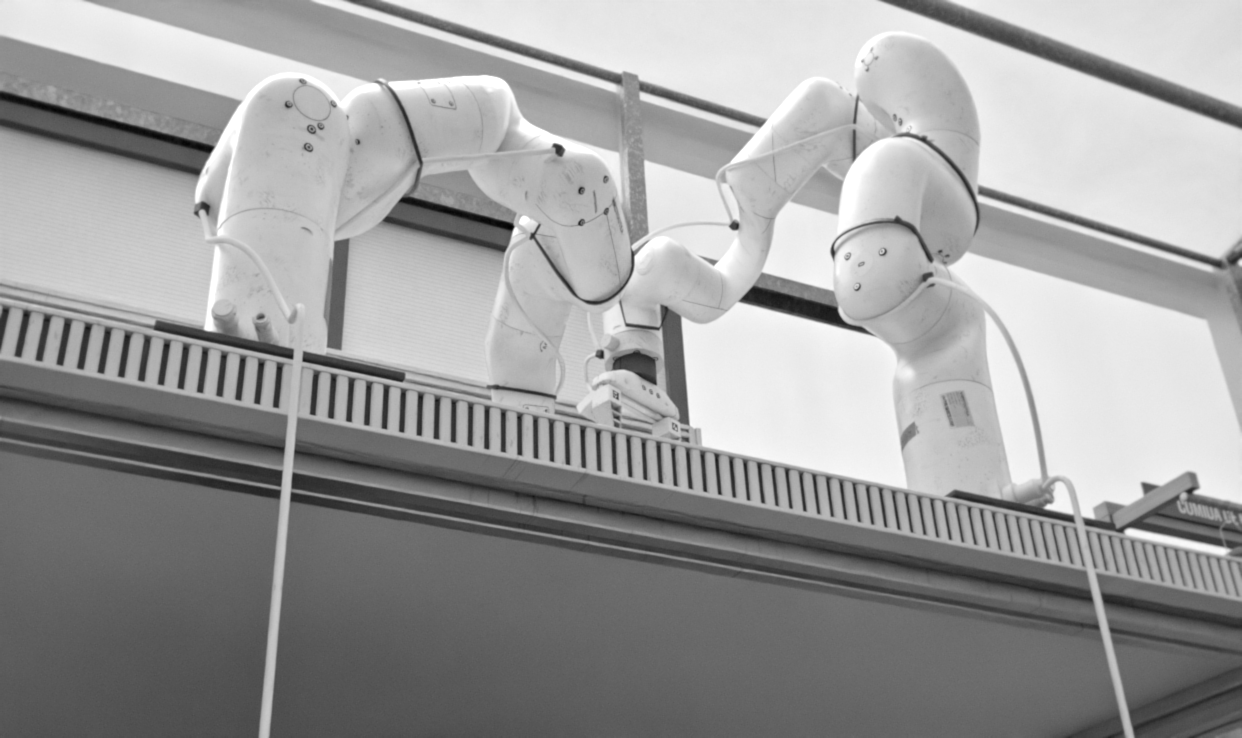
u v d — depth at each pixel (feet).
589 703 4.786
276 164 3.442
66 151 8.673
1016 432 11.771
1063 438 11.977
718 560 3.407
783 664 4.453
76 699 4.697
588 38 11.572
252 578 3.799
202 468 2.958
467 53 11.239
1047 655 4.401
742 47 11.766
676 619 4.097
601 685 4.619
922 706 4.849
